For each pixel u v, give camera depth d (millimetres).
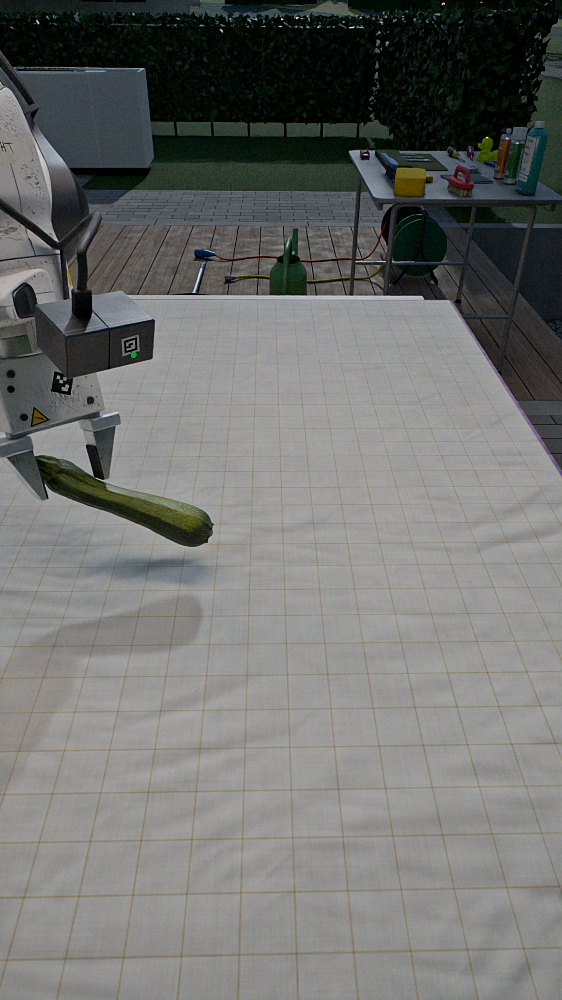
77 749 487
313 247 4232
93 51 7351
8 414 528
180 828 440
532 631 585
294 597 616
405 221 3588
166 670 546
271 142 7676
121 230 4517
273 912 400
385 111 7442
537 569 651
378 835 438
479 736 499
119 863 422
